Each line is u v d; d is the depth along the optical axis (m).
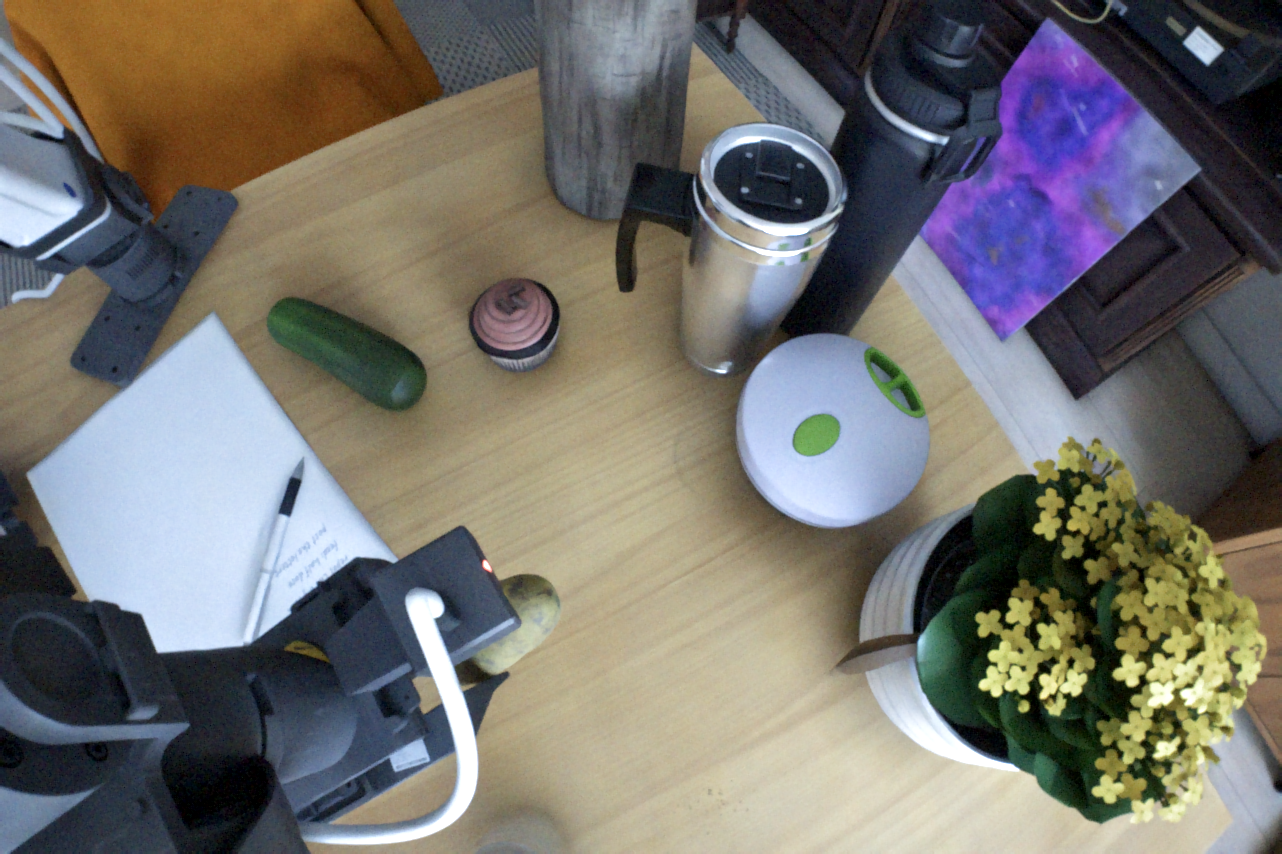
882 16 1.348
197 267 0.480
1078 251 1.115
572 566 0.418
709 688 0.396
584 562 0.419
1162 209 0.966
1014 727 0.240
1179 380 1.398
